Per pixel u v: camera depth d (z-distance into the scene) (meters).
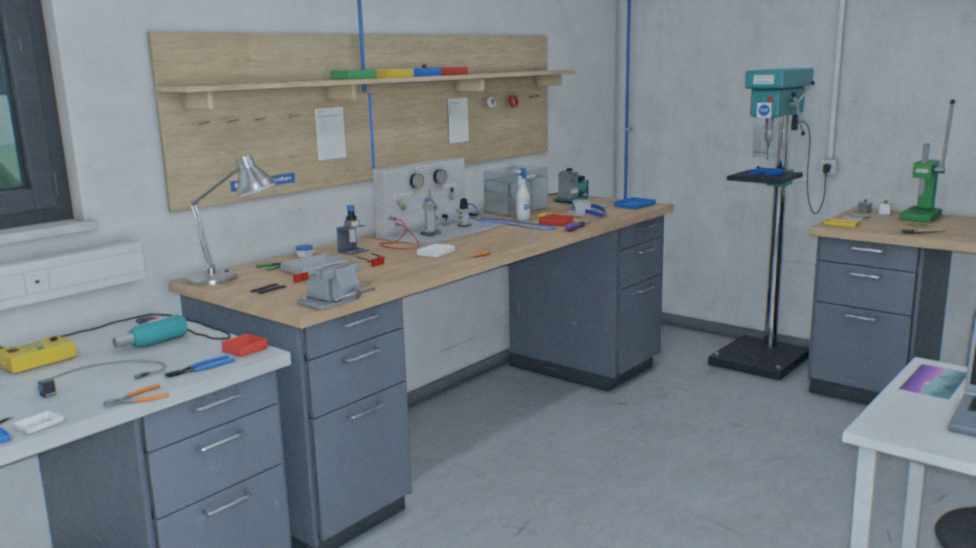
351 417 2.819
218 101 3.118
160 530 2.352
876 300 3.882
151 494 2.328
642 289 4.304
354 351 2.821
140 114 2.916
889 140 4.313
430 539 3.010
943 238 3.668
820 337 4.082
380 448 2.983
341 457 2.843
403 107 3.842
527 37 4.464
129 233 2.945
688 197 5.083
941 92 4.123
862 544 2.101
